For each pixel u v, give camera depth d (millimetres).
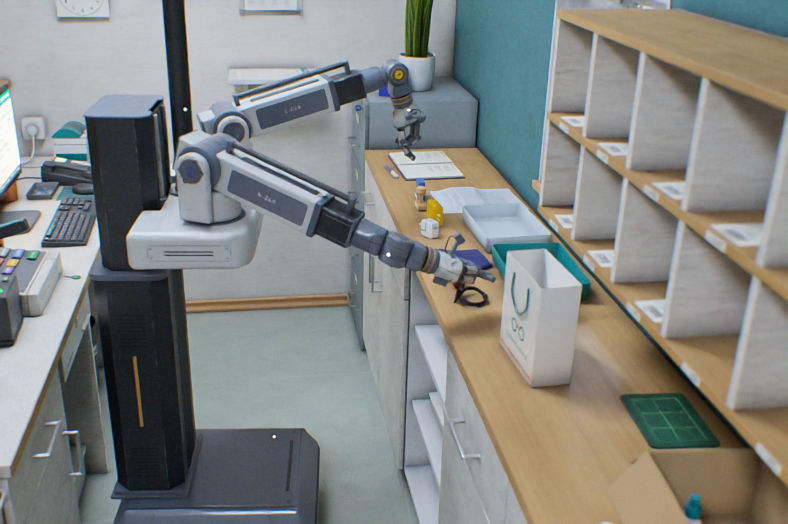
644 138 1393
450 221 2609
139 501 2365
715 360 1251
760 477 1339
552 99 1765
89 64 3517
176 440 2351
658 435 1587
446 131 3349
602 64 1543
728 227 1172
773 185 1019
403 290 2549
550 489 1440
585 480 1465
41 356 2089
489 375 1778
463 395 1830
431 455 2425
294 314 4012
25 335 2184
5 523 1753
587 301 2114
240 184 1929
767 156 1214
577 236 1672
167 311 2202
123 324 2176
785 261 1049
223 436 2655
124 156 2029
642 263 1485
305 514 2380
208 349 3690
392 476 2914
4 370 2025
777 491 1288
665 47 1292
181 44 2024
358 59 3672
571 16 1633
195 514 2340
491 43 3131
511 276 1803
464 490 1856
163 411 2287
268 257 3967
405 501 2796
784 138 994
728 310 1307
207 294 3994
